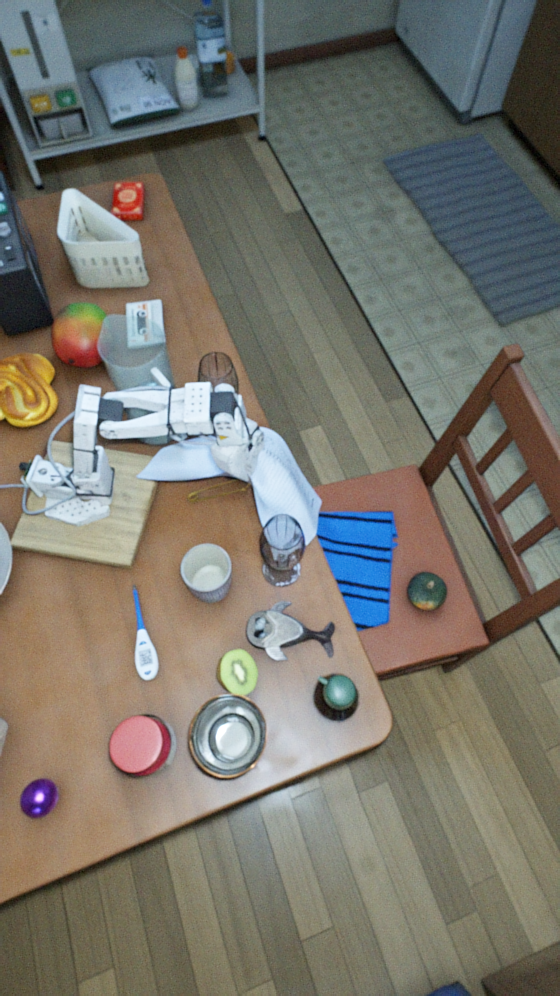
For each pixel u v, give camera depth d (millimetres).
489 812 1358
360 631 1104
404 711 1451
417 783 1382
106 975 1224
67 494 855
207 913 1270
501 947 1250
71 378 1021
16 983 1218
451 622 1113
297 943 1249
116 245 1030
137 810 734
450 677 1488
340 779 1384
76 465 754
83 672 805
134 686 798
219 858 1313
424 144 2408
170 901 1278
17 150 2364
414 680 1483
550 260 2120
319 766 758
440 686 1478
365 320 2000
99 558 860
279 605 820
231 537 894
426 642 1096
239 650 784
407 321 2000
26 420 955
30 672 805
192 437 971
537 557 1631
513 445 1789
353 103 2522
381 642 1095
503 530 1023
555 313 2020
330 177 2316
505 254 2131
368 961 1237
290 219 2211
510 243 2154
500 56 2251
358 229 2192
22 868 707
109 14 2260
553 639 1533
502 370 948
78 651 818
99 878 1295
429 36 2427
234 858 1313
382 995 1214
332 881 1297
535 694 1472
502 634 1072
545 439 879
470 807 1362
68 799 739
